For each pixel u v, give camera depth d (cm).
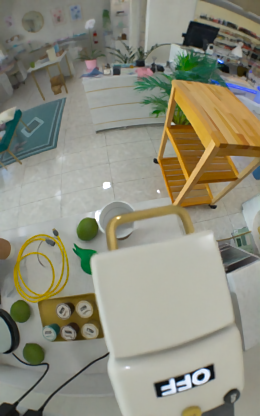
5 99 248.0
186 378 8.6
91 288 36.9
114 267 12.1
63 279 37.4
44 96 232.3
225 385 7.9
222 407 7.9
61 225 42.7
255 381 13.9
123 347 9.8
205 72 88.8
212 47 80.5
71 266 38.7
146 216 14.7
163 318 10.7
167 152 167.3
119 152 166.0
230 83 117.4
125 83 118.1
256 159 70.6
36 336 30.9
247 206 130.7
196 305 11.0
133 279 11.8
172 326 10.4
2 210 140.1
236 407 10.4
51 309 34.0
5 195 146.9
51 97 227.2
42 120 195.6
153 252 12.6
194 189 139.7
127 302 11.1
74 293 36.3
